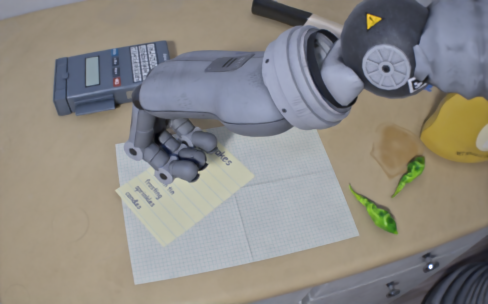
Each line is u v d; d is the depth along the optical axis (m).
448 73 0.252
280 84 0.318
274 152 0.604
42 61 0.672
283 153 0.604
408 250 0.540
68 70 0.613
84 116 0.613
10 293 0.452
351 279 0.637
